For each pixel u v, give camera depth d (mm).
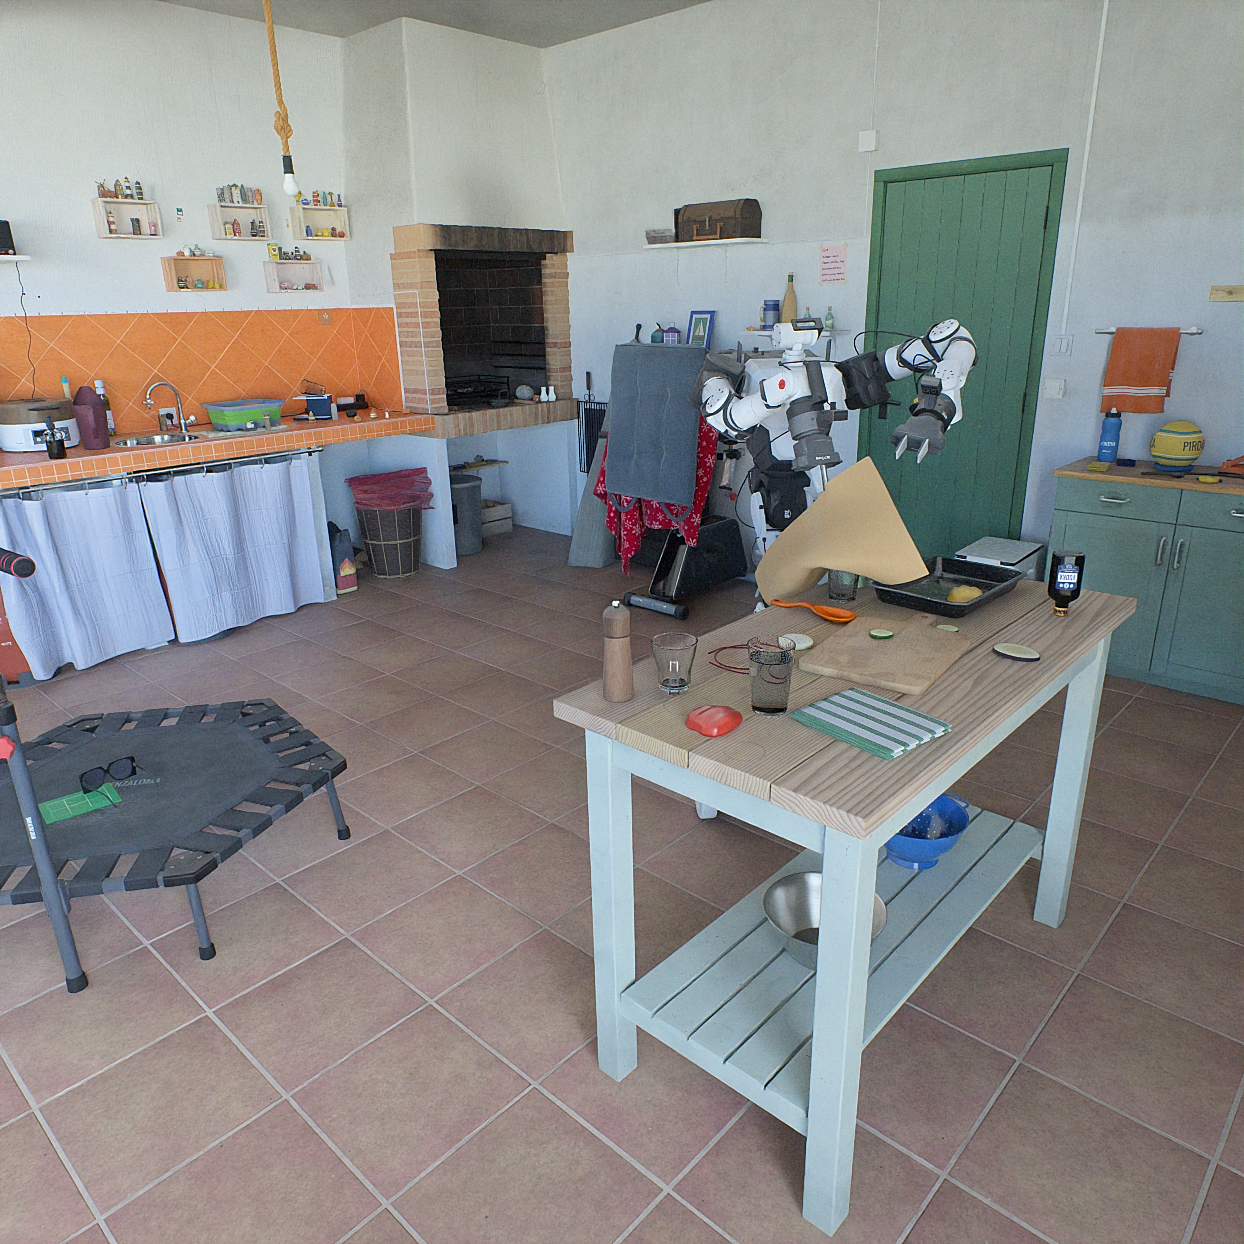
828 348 2690
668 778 1571
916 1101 1845
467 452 6438
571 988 2170
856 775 1356
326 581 5023
